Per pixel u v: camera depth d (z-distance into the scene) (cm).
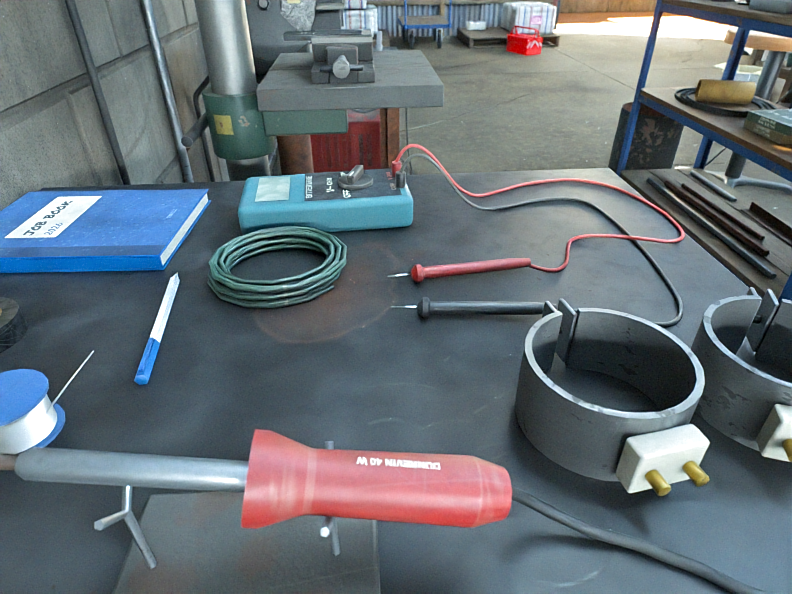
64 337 40.5
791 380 35.6
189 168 123.4
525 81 513.3
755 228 210.7
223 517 26.2
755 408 29.7
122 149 93.6
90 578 24.9
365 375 36.5
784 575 24.6
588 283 46.1
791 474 29.3
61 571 25.2
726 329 36.3
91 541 26.5
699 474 26.0
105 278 47.7
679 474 27.3
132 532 22.4
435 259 49.9
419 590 24.3
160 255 48.2
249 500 19.3
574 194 62.6
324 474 20.6
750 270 183.8
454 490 21.2
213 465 20.6
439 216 57.9
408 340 39.7
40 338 40.4
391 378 36.2
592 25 864.4
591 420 27.2
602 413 26.6
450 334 40.3
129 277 47.8
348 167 261.2
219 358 38.2
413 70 80.8
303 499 20.2
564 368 36.9
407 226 55.9
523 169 311.4
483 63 594.8
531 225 55.8
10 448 30.6
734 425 31.0
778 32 161.7
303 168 141.1
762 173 301.6
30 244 50.0
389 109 168.7
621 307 43.0
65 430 32.6
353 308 43.3
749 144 176.0
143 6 104.1
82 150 80.4
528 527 26.8
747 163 315.5
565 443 29.0
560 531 26.6
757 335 37.1
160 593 23.1
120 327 41.5
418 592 24.2
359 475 20.8
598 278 46.8
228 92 81.6
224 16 76.0
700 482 26.0
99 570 25.2
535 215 57.8
